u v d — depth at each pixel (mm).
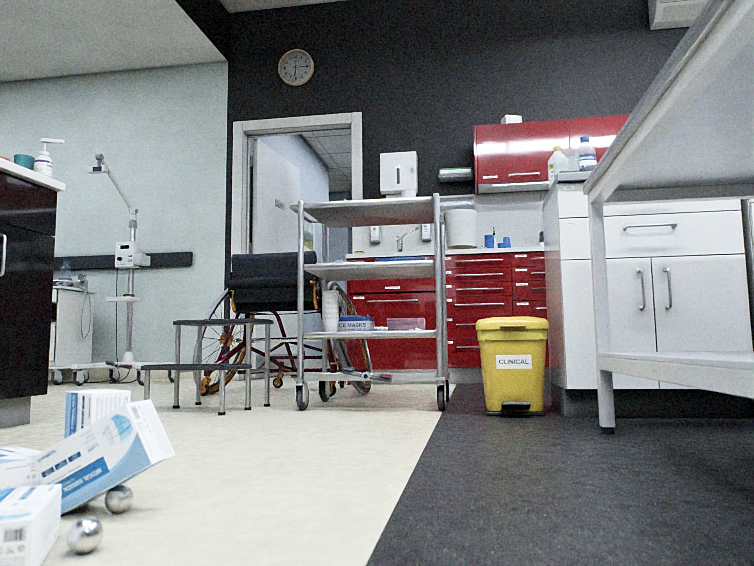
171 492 1043
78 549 721
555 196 2130
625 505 922
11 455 1041
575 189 2068
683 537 766
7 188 1918
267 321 2572
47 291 2083
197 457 1377
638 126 1212
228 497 1003
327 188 7901
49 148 5156
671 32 4397
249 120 4875
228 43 4984
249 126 4858
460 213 2468
